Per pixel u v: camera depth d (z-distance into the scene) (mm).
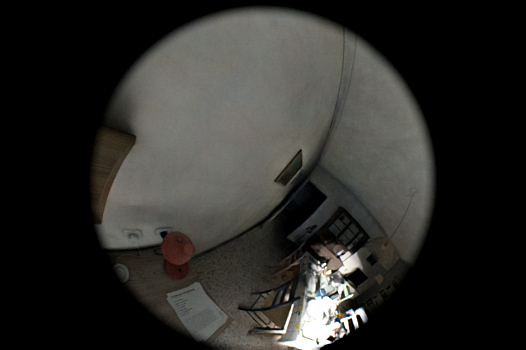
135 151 89
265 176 671
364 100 378
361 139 781
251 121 287
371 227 1614
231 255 1213
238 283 831
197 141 210
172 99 97
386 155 528
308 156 1205
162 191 201
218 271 842
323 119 702
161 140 133
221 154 301
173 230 327
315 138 904
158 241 267
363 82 245
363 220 1828
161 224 249
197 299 181
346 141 1075
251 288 842
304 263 1089
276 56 133
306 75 237
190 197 311
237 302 556
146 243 200
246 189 605
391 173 558
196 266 709
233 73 135
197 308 134
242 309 452
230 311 404
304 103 379
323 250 1937
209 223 557
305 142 769
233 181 453
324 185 2648
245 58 113
